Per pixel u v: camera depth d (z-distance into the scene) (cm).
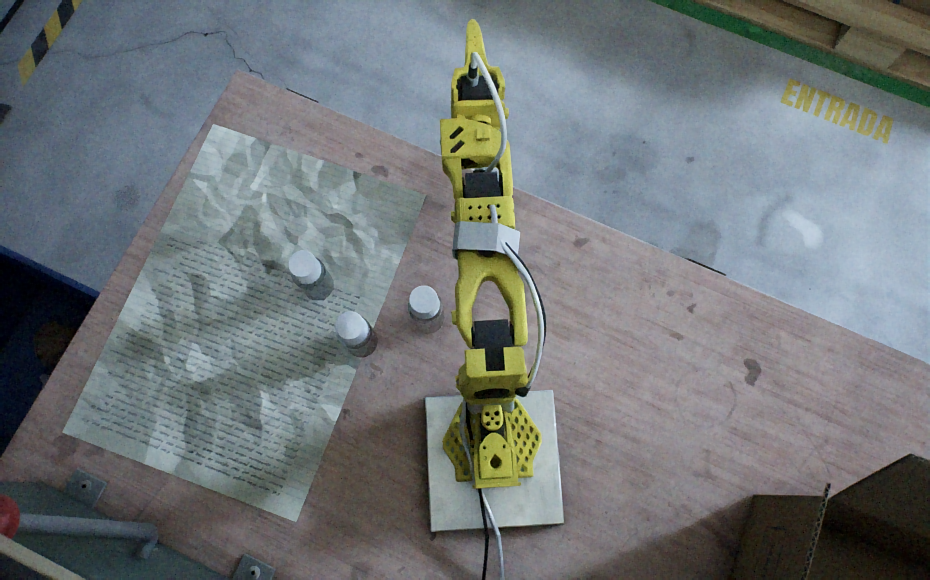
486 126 67.9
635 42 200.6
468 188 66.7
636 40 200.7
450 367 89.2
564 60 199.2
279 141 97.0
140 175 190.9
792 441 86.9
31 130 194.2
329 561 83.6
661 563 83.5
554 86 197.2
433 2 204.0
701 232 186.5
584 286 91.8
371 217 94.1
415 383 88.8
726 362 89.3
